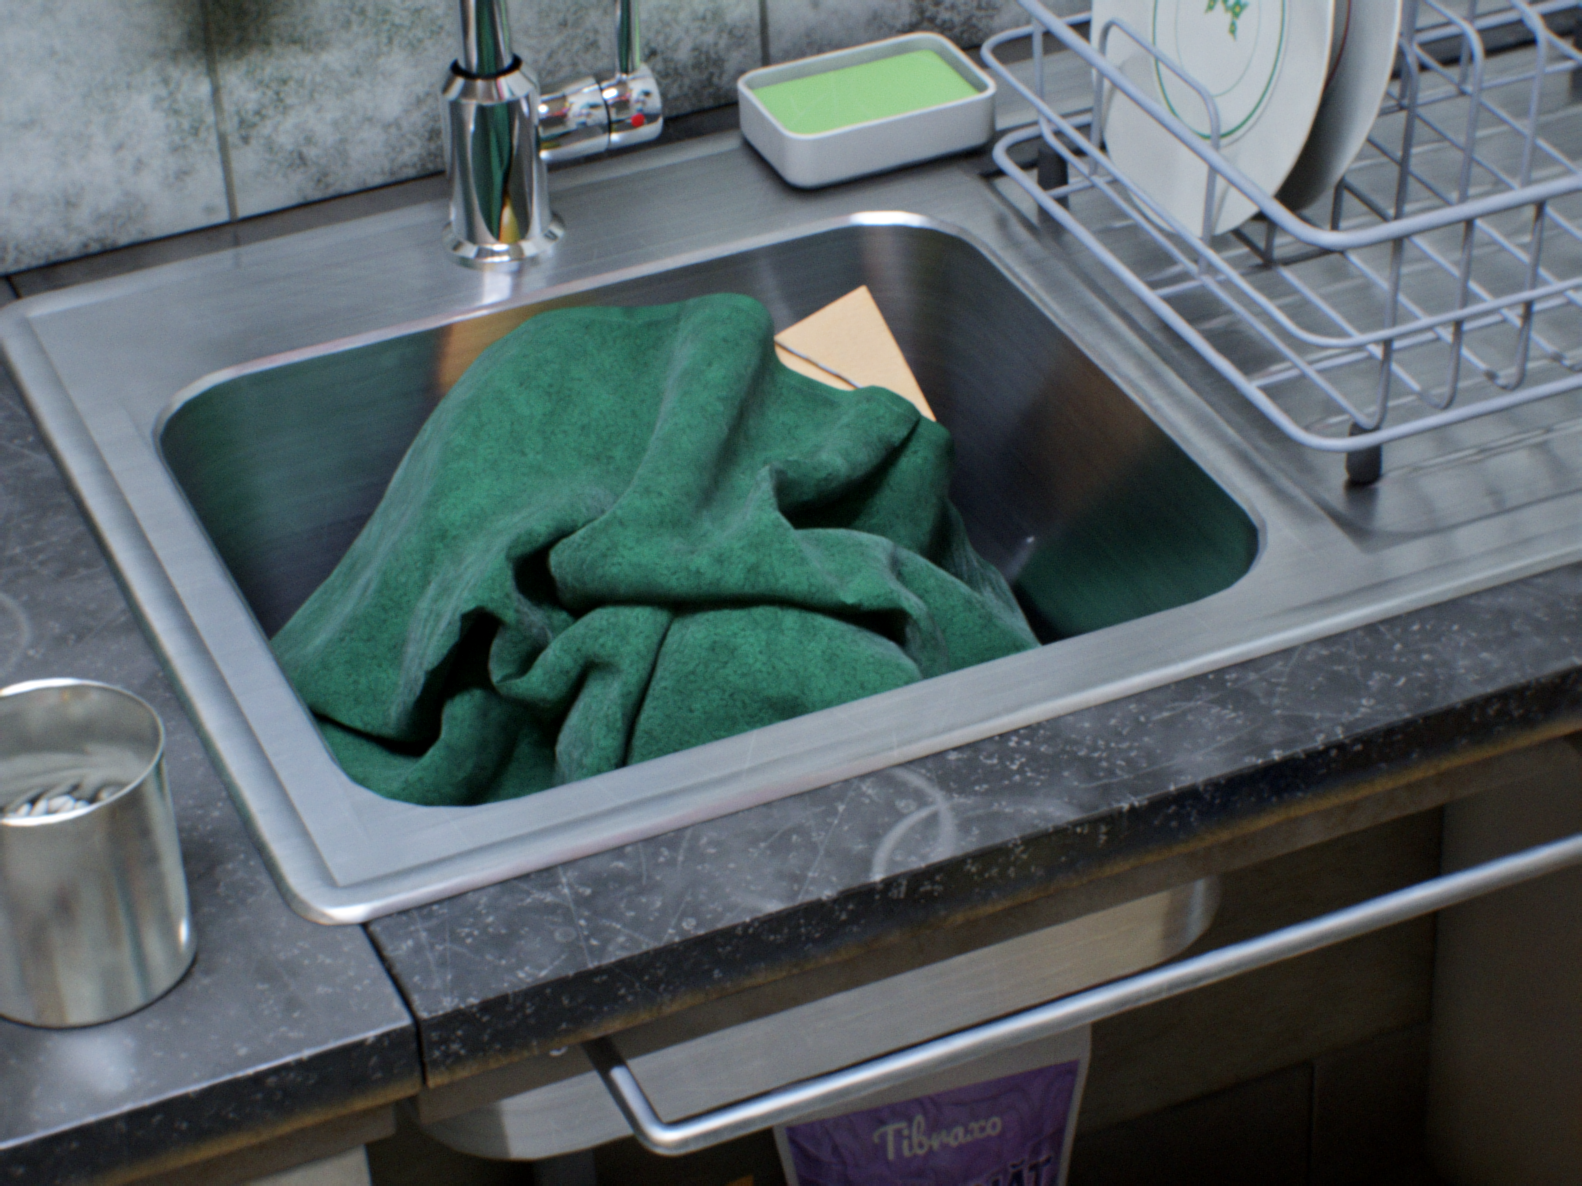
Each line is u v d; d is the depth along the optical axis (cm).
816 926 123.6
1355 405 147.7
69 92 157.4
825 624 141.0
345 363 154.6
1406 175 153.2
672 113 169.7
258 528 156.2
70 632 137.9
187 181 161.7
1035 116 168.4
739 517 143.8
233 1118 117.8
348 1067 118.7
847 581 141.7
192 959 121.7
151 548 141.8
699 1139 121.2
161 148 160.4
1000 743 129.7
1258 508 140.7
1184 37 154.0
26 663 136.4
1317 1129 222.7
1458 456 143.8
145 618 137.8
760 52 169.9
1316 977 216.9
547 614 146.0
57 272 160.8
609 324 151.5
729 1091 140.1
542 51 165.4
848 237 161.4
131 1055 118.1
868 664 139.9
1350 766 129.9
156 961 119.7
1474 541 138.2
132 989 119.4
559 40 165.5
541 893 124.0
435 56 163.5
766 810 127.2
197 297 157.8
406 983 120.5
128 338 155.2
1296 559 137.8
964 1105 200.0
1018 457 159.3
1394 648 133.3
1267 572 137.2
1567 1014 206.2
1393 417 146.8
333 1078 118.6
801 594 140.5
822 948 124.2
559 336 151.1
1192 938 146.6
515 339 152.0
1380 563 137.3
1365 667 132.4
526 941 121.9
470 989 120.1
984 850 125.0
